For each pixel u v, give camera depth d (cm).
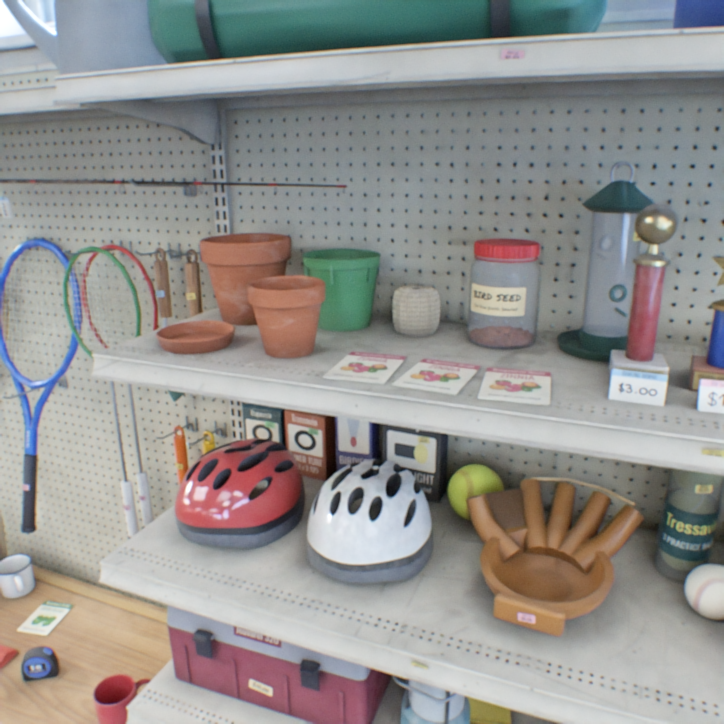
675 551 91.2
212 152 116.1
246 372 83.7
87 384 148.4
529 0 64.9
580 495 109.8
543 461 110.5
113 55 93.3
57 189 134.4
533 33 67.6
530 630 83.3
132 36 92.8
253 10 75.4
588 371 83.0
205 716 106.1
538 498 99.6
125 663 139.1
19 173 137.3
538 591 88.4
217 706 108.2
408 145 103.3
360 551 87.9
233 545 99.6
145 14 92.7
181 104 103.7
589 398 73.8
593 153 93.1
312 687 100.0
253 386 82.8
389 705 108.3
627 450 66.2
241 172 116.4
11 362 145.2
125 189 127.5
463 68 61.2
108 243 133.4
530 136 95.8
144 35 93.4
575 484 109.5
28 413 144.3
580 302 100.2
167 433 143.0
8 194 140.4
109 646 144.0
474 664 77.7
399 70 63.7
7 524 178.3
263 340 90.0
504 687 75.7
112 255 122.0
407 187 105.4
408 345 95.1
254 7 75.2
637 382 72.3
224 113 113.9
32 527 147.0
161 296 124.2
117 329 127.2
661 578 93.1
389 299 112.6
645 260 73.3
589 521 94.9
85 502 161.6
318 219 113.3
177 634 109.5
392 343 96.2
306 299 85.7
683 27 65.0
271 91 87.9
